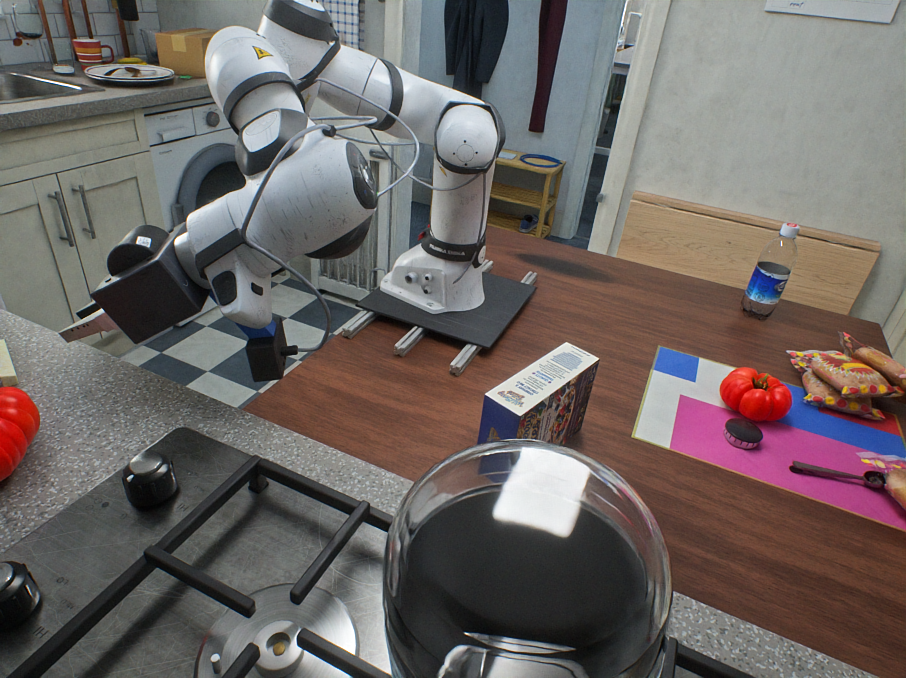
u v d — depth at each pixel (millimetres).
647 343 1184
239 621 397
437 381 1011
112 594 374
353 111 1003
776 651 422
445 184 1038
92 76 1815
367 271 2473
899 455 949
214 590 373
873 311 1796
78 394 591
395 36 2024
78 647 375
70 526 452
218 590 373
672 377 1084
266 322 587
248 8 2231
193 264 563
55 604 398
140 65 2018
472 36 3151
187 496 486
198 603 408
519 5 3056
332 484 519
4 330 674
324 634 394
